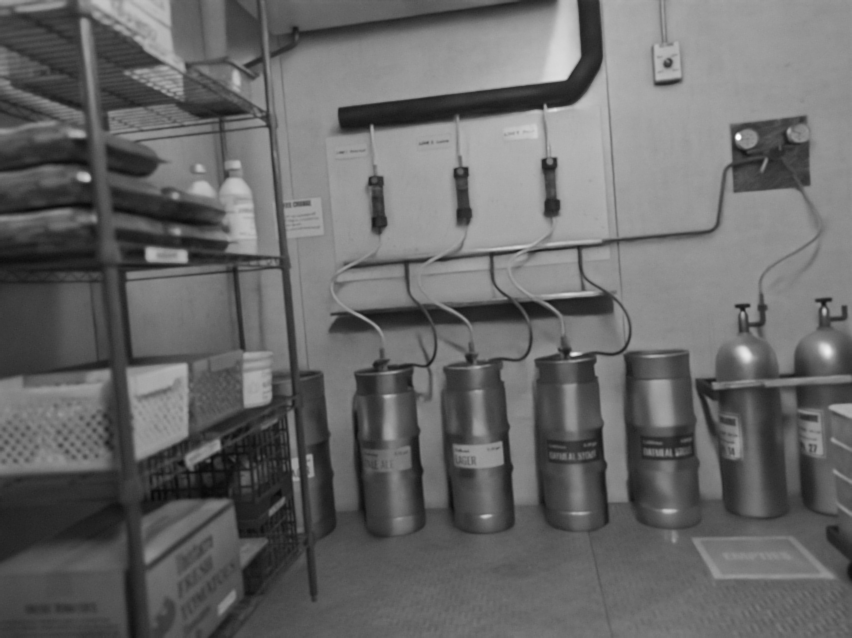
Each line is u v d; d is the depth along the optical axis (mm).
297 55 2812
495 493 2488
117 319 1181
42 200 1238
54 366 1833
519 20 2682
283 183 2847
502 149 2711
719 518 2467
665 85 2619
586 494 2435
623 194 2660
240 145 2865
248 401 1874
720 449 2657
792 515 2445
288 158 2839
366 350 2833
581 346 2710
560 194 2688
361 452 2602
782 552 2148
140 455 1341
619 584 2014
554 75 2674
